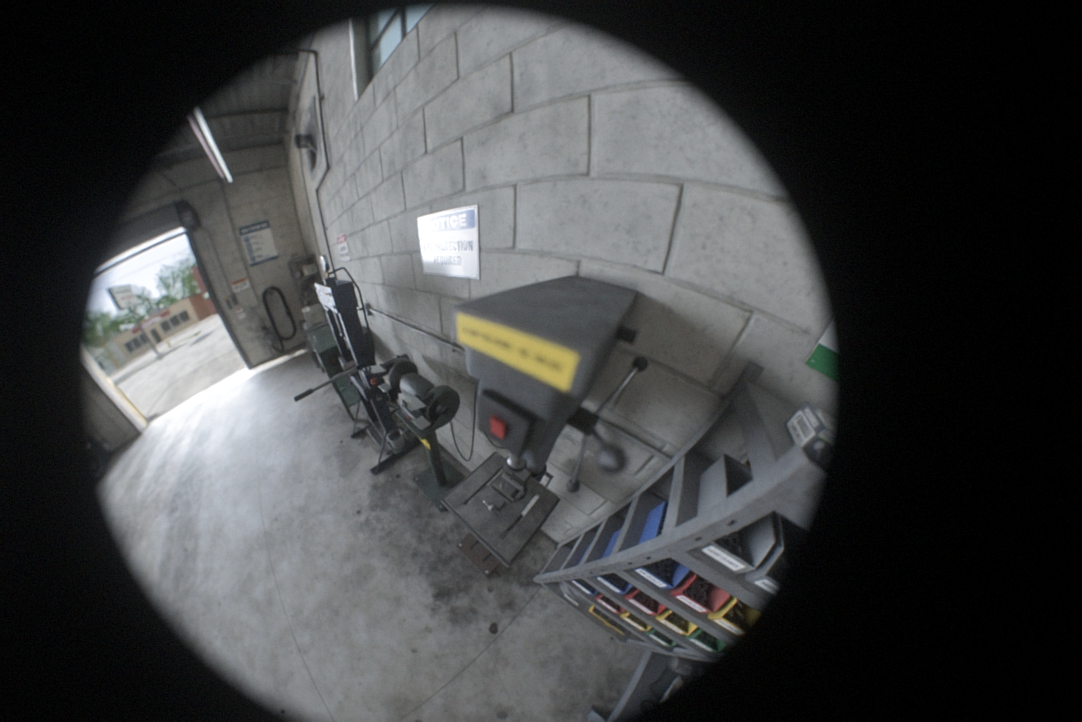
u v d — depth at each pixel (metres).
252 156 1.724
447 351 1.089
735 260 0.183
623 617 0.453
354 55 0.377
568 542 1.015
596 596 0.556
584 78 0.166
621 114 0.180
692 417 0.358
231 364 3.796
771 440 0.123
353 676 0.508
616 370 0.489
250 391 2.768
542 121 0.284
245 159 1.676
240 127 1.094
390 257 1.077
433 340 1.144
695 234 0.220
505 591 0.939
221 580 0.734
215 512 1.153
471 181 0.512
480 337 0.237
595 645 0.585
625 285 0.381
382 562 1.097
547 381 0.194
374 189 0.874
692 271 0.257
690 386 0.344
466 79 0.292
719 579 0.152
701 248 0.224
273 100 0.971
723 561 0.157
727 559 0.151
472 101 0.335
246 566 0.884
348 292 0.946
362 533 1.252
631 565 0.323
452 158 0.500
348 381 2.396
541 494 0.631
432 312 1.024
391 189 0.781
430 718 0.365
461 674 0.566
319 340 1.857
